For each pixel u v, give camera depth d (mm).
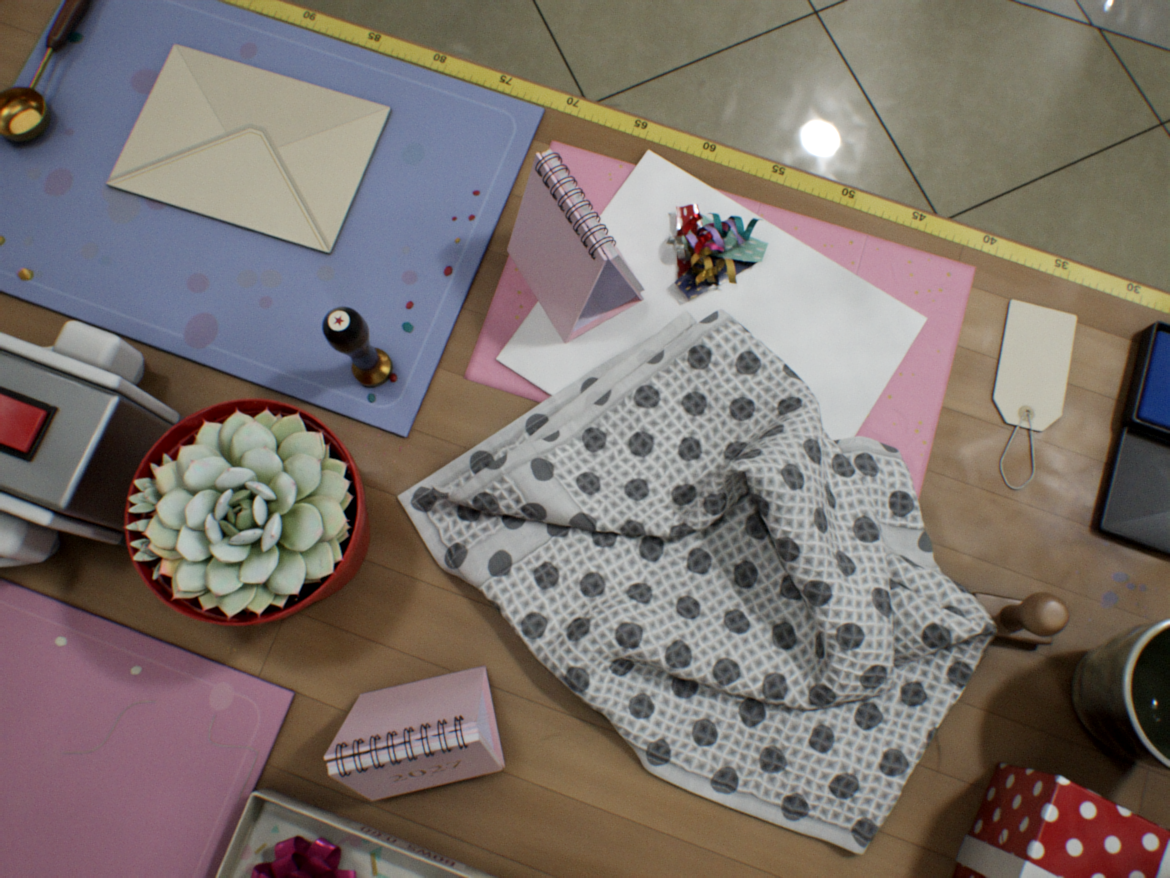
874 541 566
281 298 633
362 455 613
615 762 572
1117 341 637
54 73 670
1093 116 1686
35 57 673
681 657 559
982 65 1707
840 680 546
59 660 579
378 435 617
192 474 491
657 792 569
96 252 639
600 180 659
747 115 1678
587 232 533
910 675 578
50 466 508
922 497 611
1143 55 1715
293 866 539
